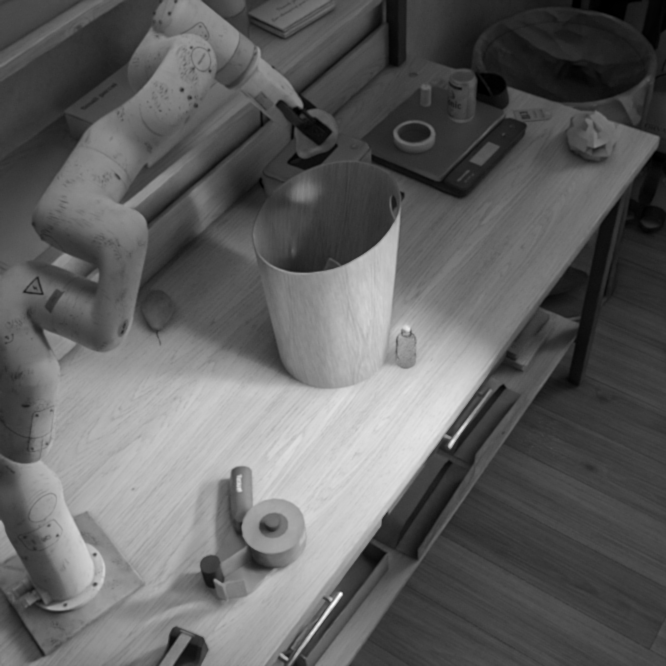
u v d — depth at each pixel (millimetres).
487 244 2106
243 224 2182
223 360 1920
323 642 2188
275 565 1600
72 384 1896
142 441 1798
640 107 2646
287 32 1820
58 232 1221
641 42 2736
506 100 2420
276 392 1861
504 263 2065
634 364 3029
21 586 1562
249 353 1929
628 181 2237
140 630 1553
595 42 2878
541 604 2517
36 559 1468
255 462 1757
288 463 1752
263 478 1733
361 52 2432
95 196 1236
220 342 1952
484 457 2562
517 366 2748
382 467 1738
